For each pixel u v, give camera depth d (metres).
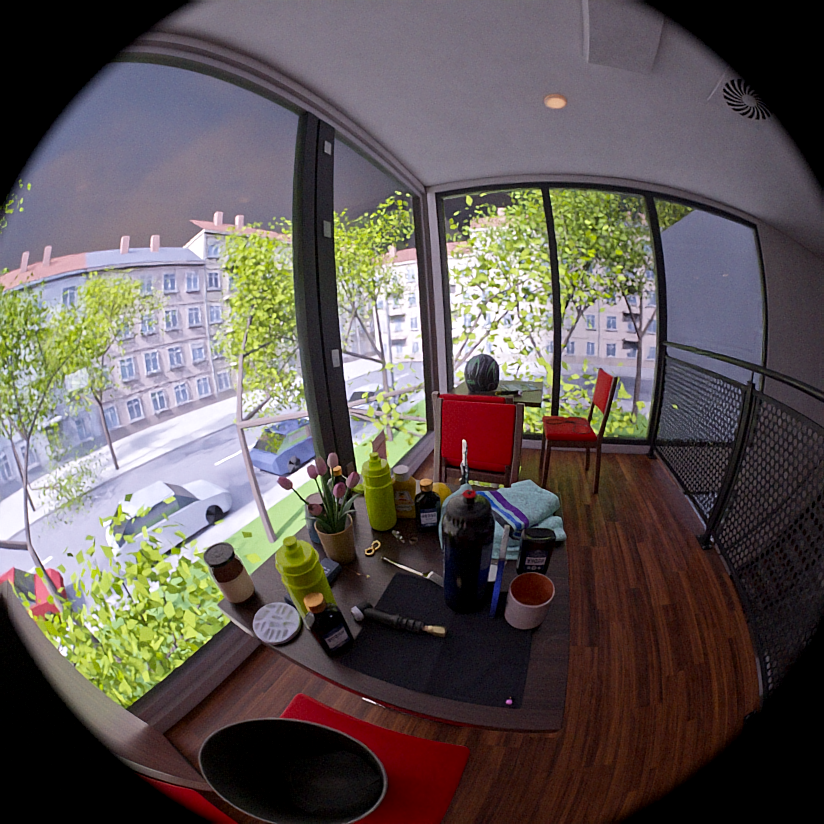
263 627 0.384
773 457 0.553
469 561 0.396
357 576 0.550
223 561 0.405
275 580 0.519
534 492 0.697
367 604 0.447
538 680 0.280
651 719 0.301
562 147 1.453
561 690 0.249
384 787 0.112
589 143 1.291
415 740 0.316
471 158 1.835
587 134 1.184
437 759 0.262
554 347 2.461
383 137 1.491
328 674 0.317
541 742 0.424
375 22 0.401
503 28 0.407
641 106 0.641
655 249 1.781
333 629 0.347
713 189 1.053
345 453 1.621
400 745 0.302
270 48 0.414
